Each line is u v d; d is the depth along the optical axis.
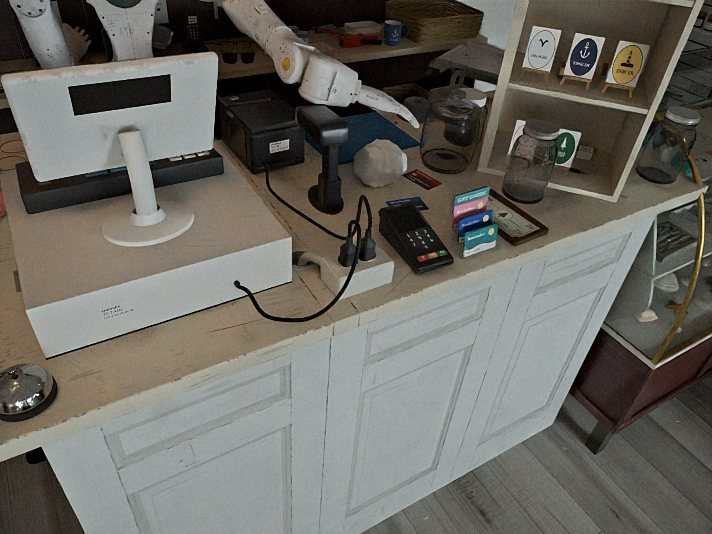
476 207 1.116
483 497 1.865
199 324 0.917
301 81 1.280
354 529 1.696
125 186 1.003
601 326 1.822
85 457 0.909
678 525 1.838
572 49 1.218
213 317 0.932
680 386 2.048
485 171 1.388
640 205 1.322
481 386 1.567
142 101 0.834
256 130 1.227
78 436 0.874
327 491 1.447
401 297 1.006
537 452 2.015
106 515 1.026
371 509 1.674
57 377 0.814
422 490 1.805
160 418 0.960
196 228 0.948
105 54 2.320
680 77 3.851
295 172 1.325
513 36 1.186
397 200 1.258
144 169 0.865
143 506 1.083
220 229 0.951
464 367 1.450
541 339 1.595
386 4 2.847
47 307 0.786
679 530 1.825
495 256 1.122
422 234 1.086
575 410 2.175
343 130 1.105
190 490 1.122
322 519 1.532
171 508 1.124
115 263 0.862
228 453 1.128
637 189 1.381
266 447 1.175
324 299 0.987
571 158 1.353
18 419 0.747
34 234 0.903
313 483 1.380
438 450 1.690
